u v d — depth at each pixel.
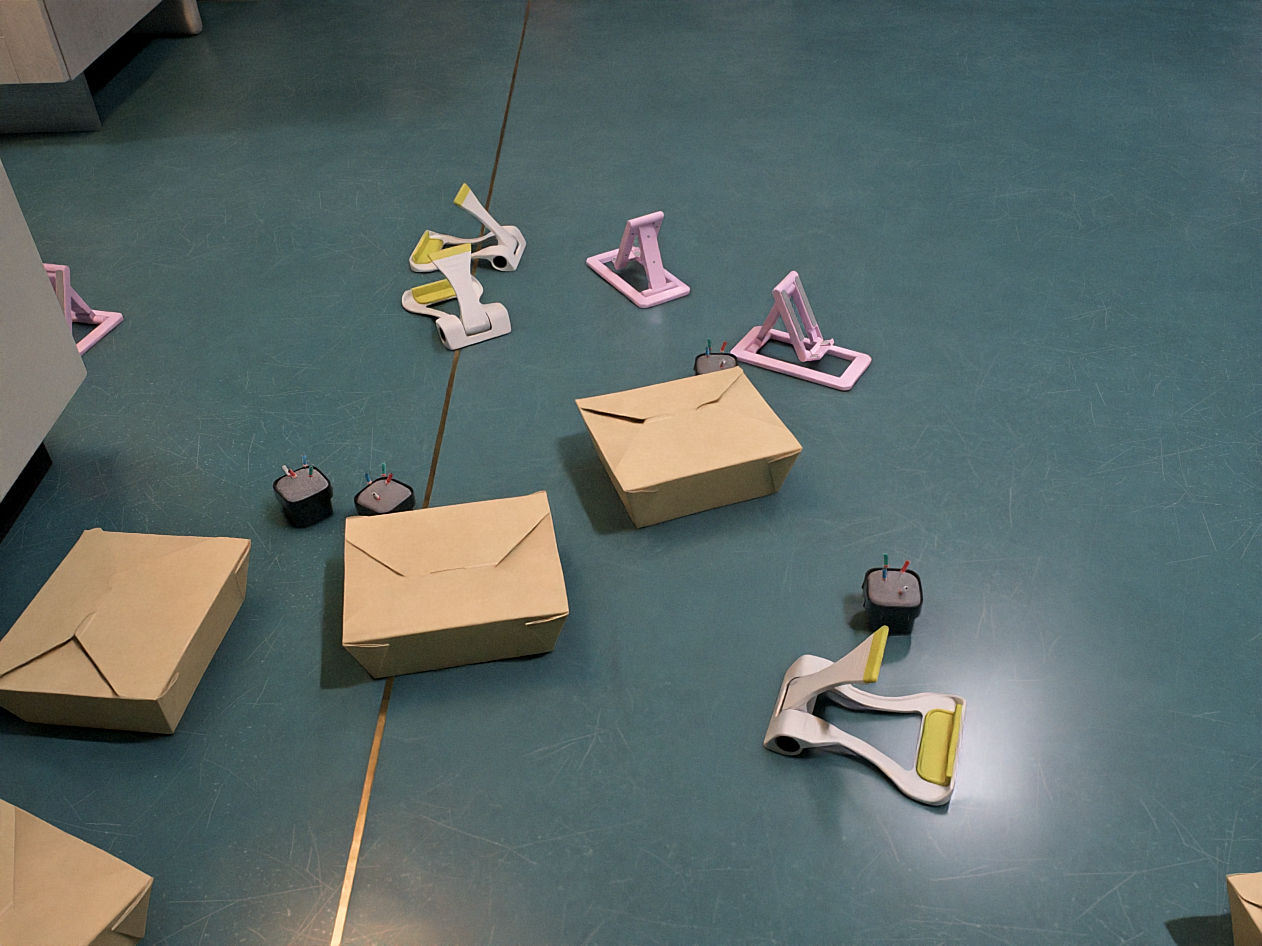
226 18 2.306
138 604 0.859
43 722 0.845
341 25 2.248
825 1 2.298
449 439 1.124
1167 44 2.032
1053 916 0.706
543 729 0.832
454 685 0.868
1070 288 1.335
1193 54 1.986
